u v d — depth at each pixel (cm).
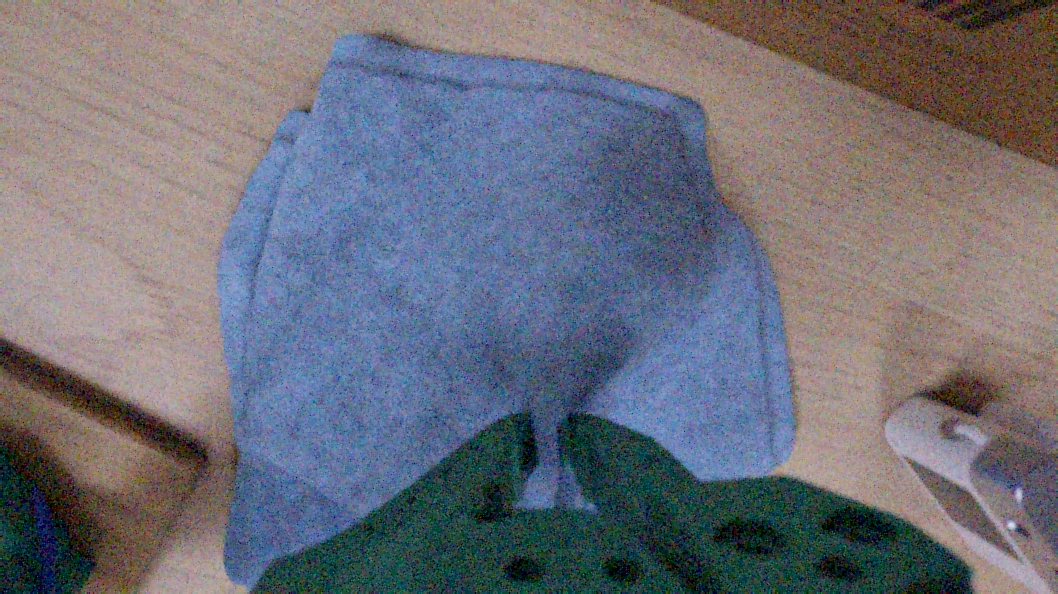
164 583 21.0
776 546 5.3
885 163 22.2
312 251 17.0
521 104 19.2
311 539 18.2
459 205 17.5
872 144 22.0
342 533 7.8
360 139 18.0
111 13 18.3
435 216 17.6
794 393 23.0
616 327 12.8
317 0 19.0
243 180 19.5
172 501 19.6
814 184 21.9
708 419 21.6
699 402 21.6
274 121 19.3
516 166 17.7
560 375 12.2
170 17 18.5
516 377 13.7
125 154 18.9
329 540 7.6
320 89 18.0
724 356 21.7
